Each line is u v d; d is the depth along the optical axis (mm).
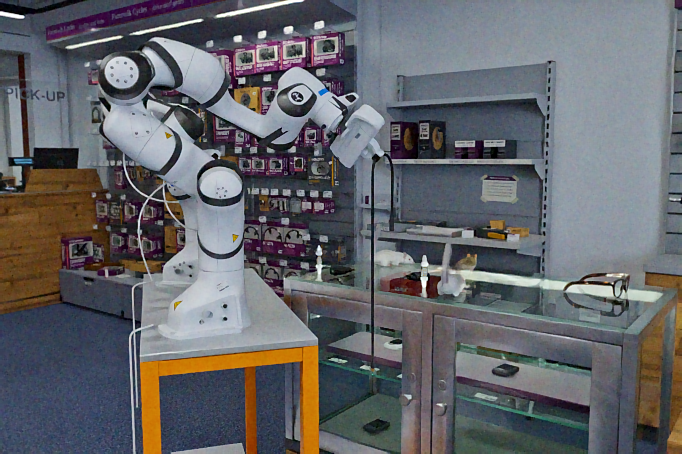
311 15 4118
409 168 3973
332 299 1768
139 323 4988
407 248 4035
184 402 3369
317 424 1409
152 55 1386
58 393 3503
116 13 4761
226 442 2893
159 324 1478
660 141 3111
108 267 5510
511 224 3590
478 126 3662
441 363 1568
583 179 3355
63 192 5636
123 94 1326
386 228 3642
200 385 3621
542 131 3434
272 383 3650
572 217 3408
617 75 3206
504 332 1457
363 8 4119
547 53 3413
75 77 6312
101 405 3331
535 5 3430
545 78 3399
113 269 5353
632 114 3179
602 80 3252
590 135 3313
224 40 4833
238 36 4422
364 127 1512
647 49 3110
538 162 3349
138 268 5215
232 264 1455
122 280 5136
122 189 5861
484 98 3408
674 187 3061
